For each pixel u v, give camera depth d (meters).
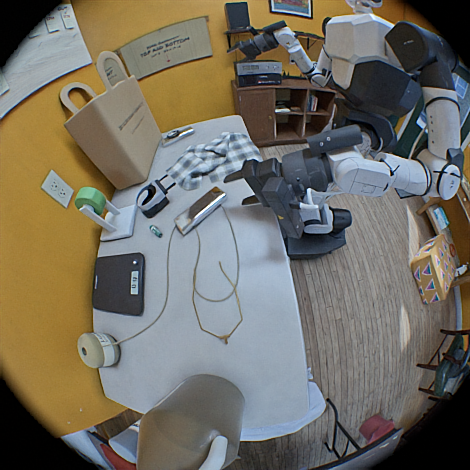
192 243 0.390
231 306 0.311
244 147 0.540
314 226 0.934
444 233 0.732
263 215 0.403
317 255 1.044
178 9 0.463
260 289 0.321
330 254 1.149
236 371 0.239
